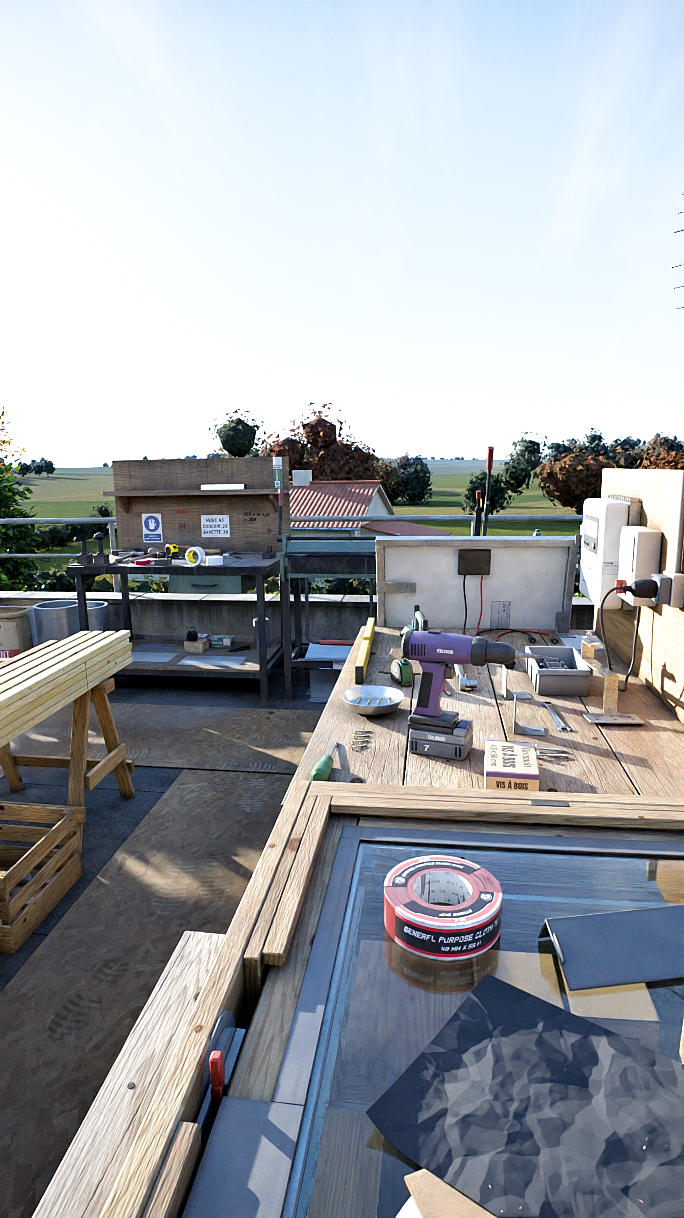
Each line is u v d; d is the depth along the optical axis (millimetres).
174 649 4561
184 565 4036
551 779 1243
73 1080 1543
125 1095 607
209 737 3586
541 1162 480
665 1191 455
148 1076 627
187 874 2365
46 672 2241
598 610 2283
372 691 1669
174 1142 483
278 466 4371
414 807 975
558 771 1275
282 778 3099
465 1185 464
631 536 1683
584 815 942
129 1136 567
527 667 1878
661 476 1654
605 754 1345
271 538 4583
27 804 2508
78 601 4146
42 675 2208
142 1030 681
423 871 790
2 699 1977
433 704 1352
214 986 636
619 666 1927
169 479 4599
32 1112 1460
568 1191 459
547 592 2348
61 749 3450
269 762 3271
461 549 2319
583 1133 502
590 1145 492
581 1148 490
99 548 4098
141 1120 582
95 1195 517
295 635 4403
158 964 1925
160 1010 708
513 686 1771
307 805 985
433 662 1339
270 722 3787
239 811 2803
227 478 4542
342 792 1023
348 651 4332
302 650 4422
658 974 662
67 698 2329
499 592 2372
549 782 1231
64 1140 1395
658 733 1443
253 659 4294
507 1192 458
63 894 2253
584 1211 444
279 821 939
